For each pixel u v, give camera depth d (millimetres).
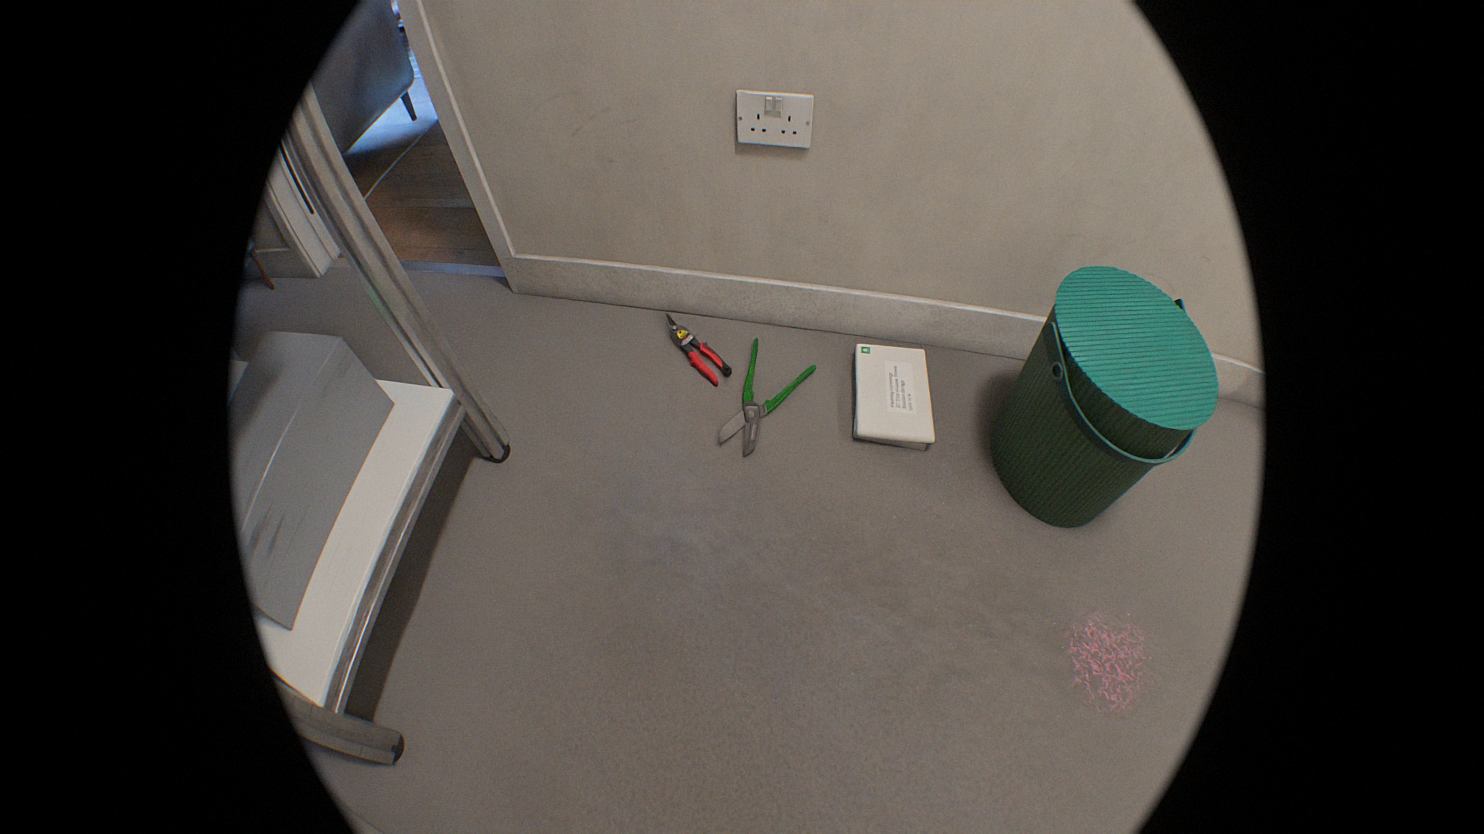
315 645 590
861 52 737
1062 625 809
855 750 730
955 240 952
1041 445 818
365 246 606
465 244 1434
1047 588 845
